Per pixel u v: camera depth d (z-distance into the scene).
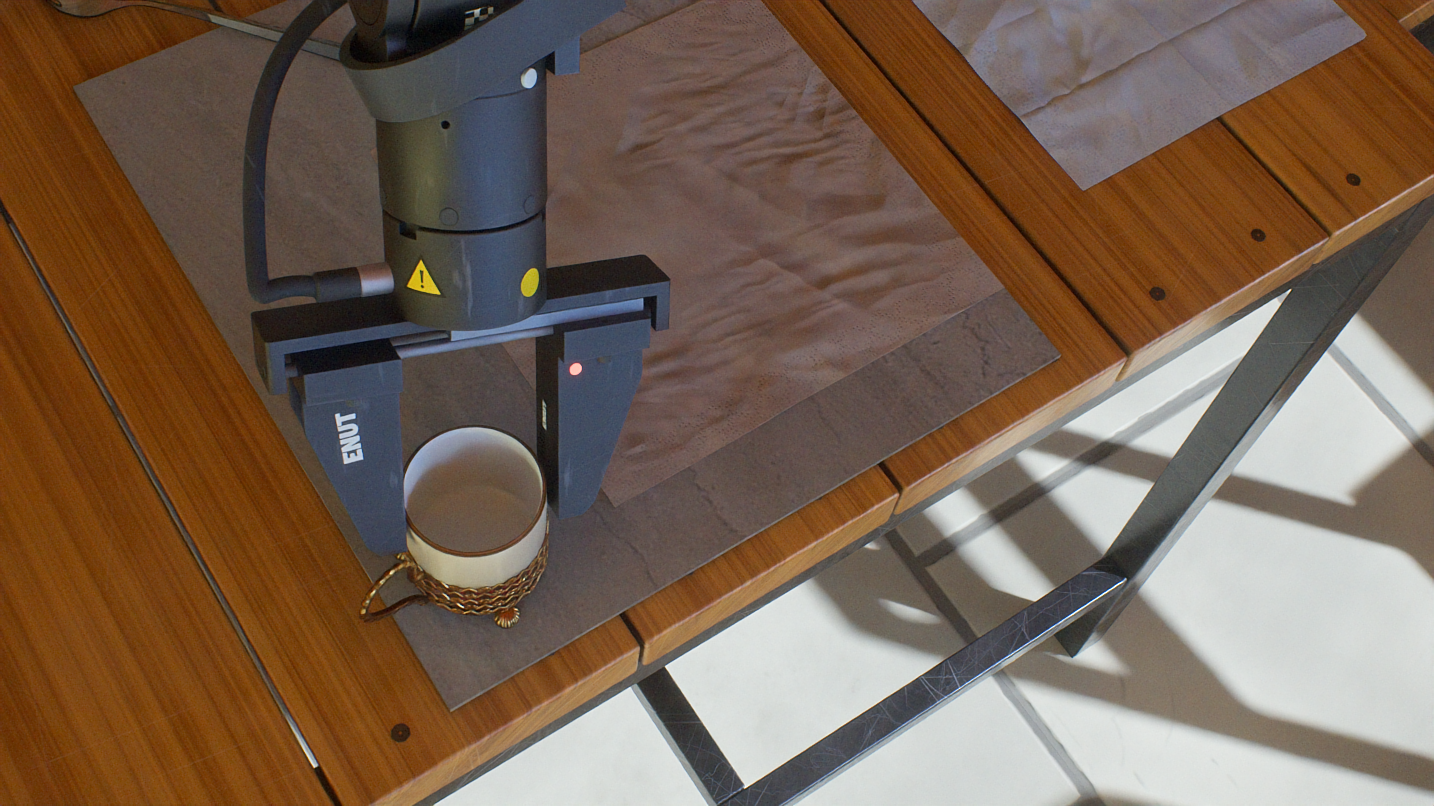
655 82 0.822
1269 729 1.465
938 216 0.799
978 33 0.861
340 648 0.668
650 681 1.249
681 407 0.733
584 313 0.619
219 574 0.678
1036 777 1.422
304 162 0.779
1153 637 1.498
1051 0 0.877
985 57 0.855
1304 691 1.486
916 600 1.492
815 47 0.849
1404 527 1.580
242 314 0.736
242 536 0.687
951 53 0.856
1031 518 1.545
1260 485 1.587
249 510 0.693
